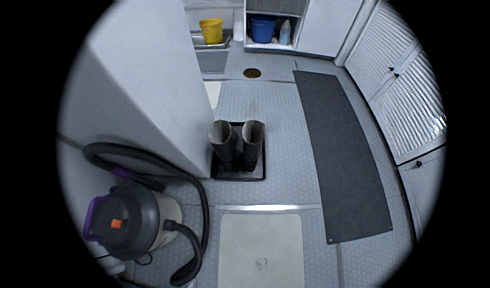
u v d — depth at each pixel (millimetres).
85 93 179
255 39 1357
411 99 660
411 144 673
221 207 699
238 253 594
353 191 748
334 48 1281
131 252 356
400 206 693
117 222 326
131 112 237
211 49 1482
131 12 162
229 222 664
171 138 350
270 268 562
